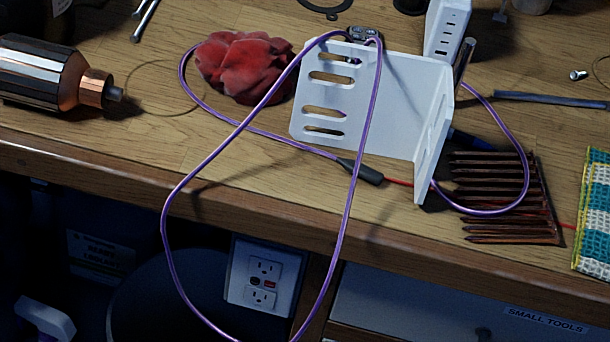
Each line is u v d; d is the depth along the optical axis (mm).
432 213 821
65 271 1595
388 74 792
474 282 803
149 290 1414
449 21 915
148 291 1414
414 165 857
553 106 943
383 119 827
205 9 965
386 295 906
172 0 967
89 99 809
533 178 869
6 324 1539
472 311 894
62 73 795
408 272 813
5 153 812
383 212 813
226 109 870
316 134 851
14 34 813
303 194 813
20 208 1459
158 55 907
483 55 982
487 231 810
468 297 879
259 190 809
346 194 821
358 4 1010
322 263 890
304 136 851
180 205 813
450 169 861
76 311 1575
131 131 833
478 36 1003
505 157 873
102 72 815
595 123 935
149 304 1438
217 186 805
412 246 792
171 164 814
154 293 1430
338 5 1001
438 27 923
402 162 858
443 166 862
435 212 822
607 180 870
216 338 1547
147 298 1424
